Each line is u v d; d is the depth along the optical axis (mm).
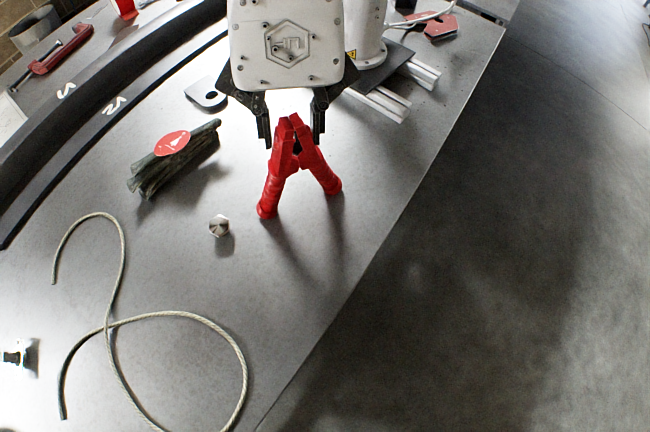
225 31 594
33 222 378
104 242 373
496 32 671
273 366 321
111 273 355
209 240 385
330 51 233
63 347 302
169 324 333
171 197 410
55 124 434
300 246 387
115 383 293
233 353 324
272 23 206
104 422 269
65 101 431
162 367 309
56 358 294
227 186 422
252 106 269
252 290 359
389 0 701
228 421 289
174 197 410
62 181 416
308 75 244
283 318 346
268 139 296
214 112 486
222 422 288
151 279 356
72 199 401
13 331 298
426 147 469
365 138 470
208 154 446
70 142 442
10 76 572
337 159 449
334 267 377
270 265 374
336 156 452
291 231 396
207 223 395
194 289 355
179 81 524
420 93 527
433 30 612
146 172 392
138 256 368
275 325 342
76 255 361
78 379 287
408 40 609
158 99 501
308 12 205
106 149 447
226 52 566
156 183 409
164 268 364
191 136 404
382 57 499
